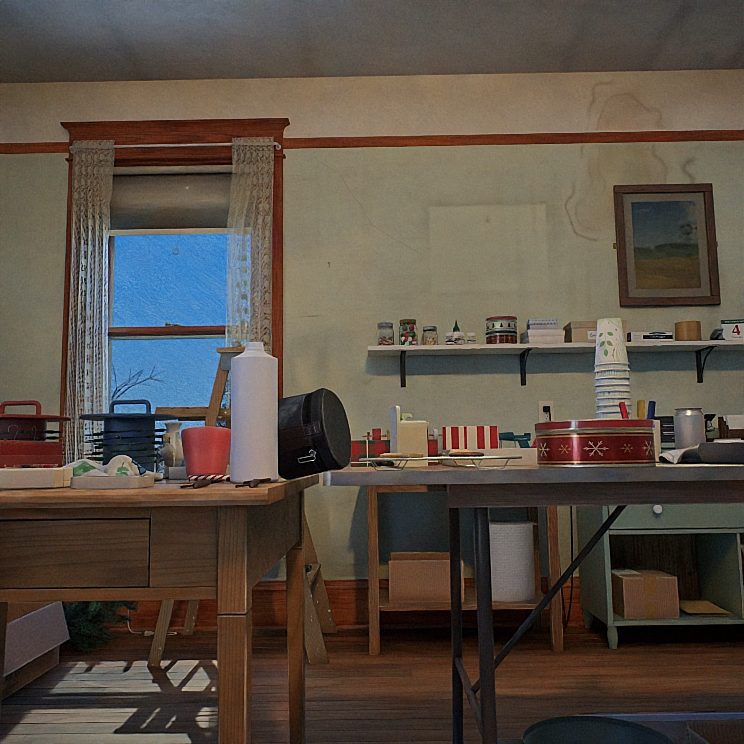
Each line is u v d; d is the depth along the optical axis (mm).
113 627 3263
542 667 2615
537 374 3397
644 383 3387
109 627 3127
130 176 3553
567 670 2574
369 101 3563
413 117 3551
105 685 2481
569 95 3557
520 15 3102
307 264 3470
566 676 2505
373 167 3524
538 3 3021
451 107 3555
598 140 3519
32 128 3565
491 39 3278
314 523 3327
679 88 3555
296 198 3509
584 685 2406
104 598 1064
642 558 3255
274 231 3470
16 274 3479
